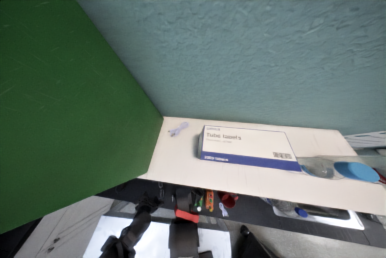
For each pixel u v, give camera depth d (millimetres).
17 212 56
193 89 174
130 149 155
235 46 101
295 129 274
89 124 90
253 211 535
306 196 190
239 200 564
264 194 195
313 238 1013
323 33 83
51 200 70
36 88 59
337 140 251
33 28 56
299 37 88
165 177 218
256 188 201
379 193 189
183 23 88
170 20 87
